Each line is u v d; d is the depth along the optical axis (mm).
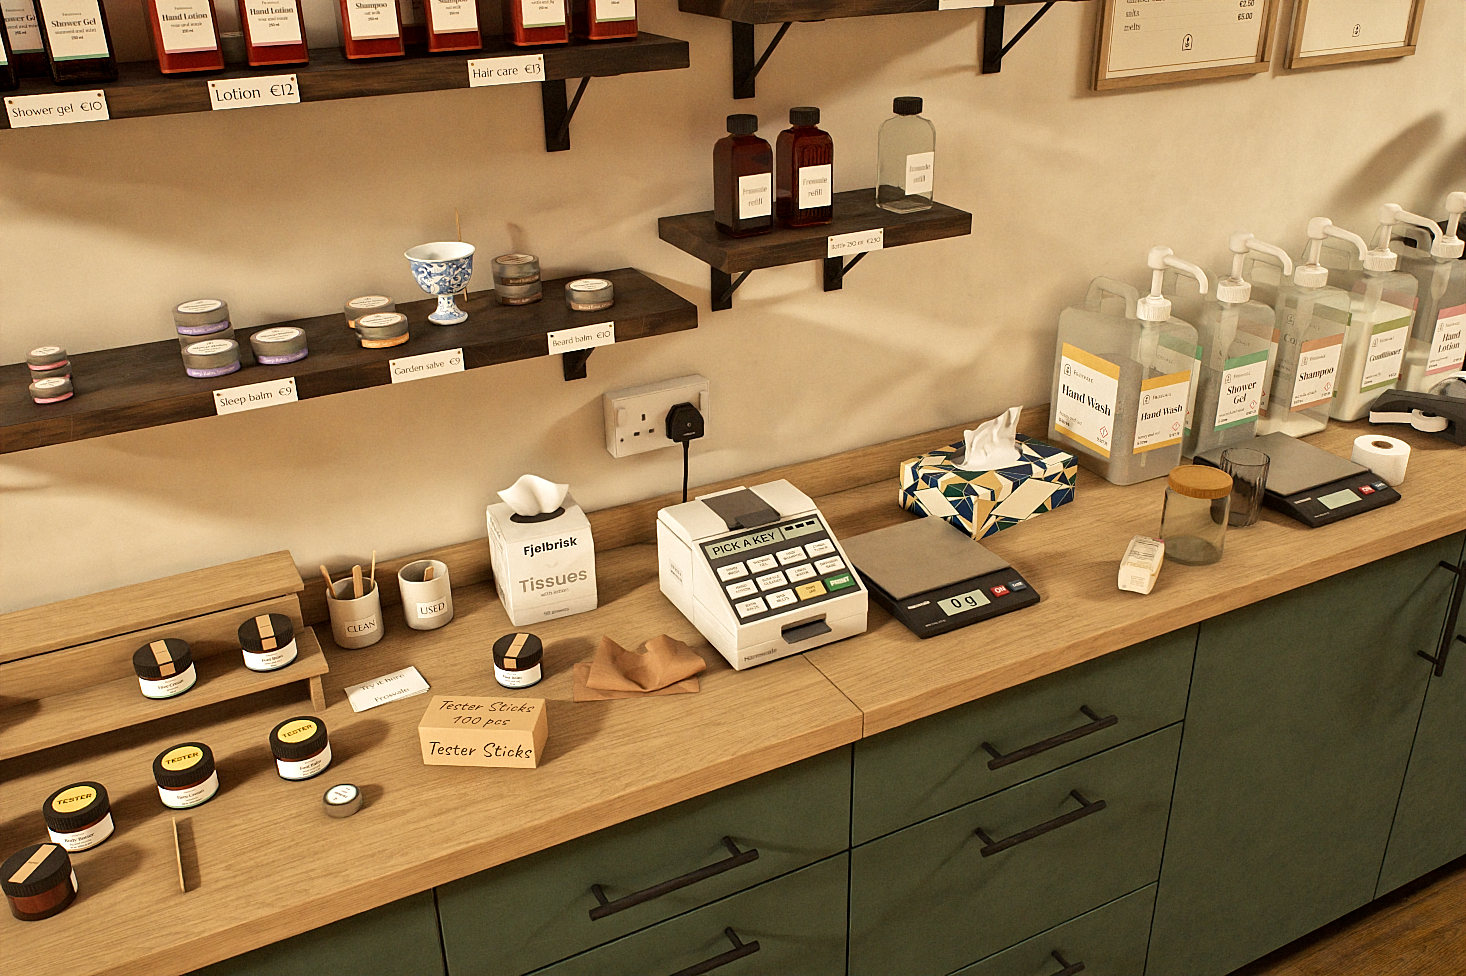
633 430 1749
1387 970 2259
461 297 1581
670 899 1459
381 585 1681
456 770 1380
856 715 1458
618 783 1355
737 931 1531
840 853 1567
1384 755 2091
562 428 1736
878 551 1738
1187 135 2059
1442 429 2109
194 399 1302
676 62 1405
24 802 1346
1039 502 1887
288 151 1444
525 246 1615
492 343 1428
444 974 1370
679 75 1624
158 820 1316
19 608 1495
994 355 2045
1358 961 2279
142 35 1335
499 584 1684
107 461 1479
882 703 1476
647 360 1757
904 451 2012
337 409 1581
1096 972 1934
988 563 1702
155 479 1511
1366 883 2230
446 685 1526
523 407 1697
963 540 1761
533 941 1387
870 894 1620
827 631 1552
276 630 1444
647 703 1485
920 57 1777
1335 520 1854
